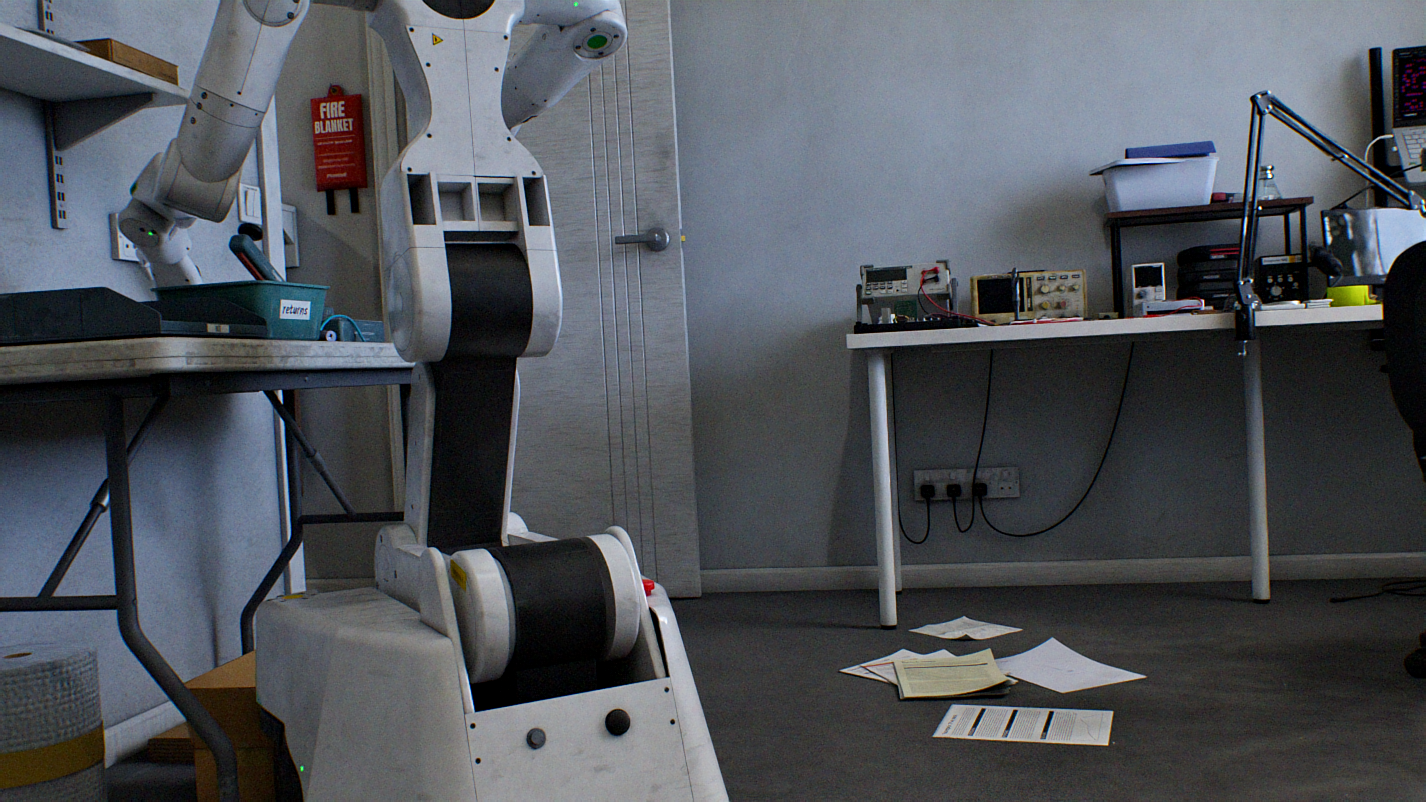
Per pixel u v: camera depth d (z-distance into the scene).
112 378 1.711
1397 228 3.196
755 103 3.670
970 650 2.827
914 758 2.083
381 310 3.898
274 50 1.583
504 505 1.787
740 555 3.732
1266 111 2.832
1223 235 3.461
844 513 3.674
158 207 1.790
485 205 1.693
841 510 3.675
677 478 3.625
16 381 1.566
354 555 3.946
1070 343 3.210
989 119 3.557
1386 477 3.413
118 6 2.420
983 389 3.591
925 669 2.633
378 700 1.436
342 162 3.869
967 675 2.565
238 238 2.398
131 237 1.931
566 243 3.654
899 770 2.026
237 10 1.552
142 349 1.475
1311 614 3.006
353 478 3.936
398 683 1.418
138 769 2.248
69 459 2.226
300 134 3.921
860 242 3.634
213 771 1.904
